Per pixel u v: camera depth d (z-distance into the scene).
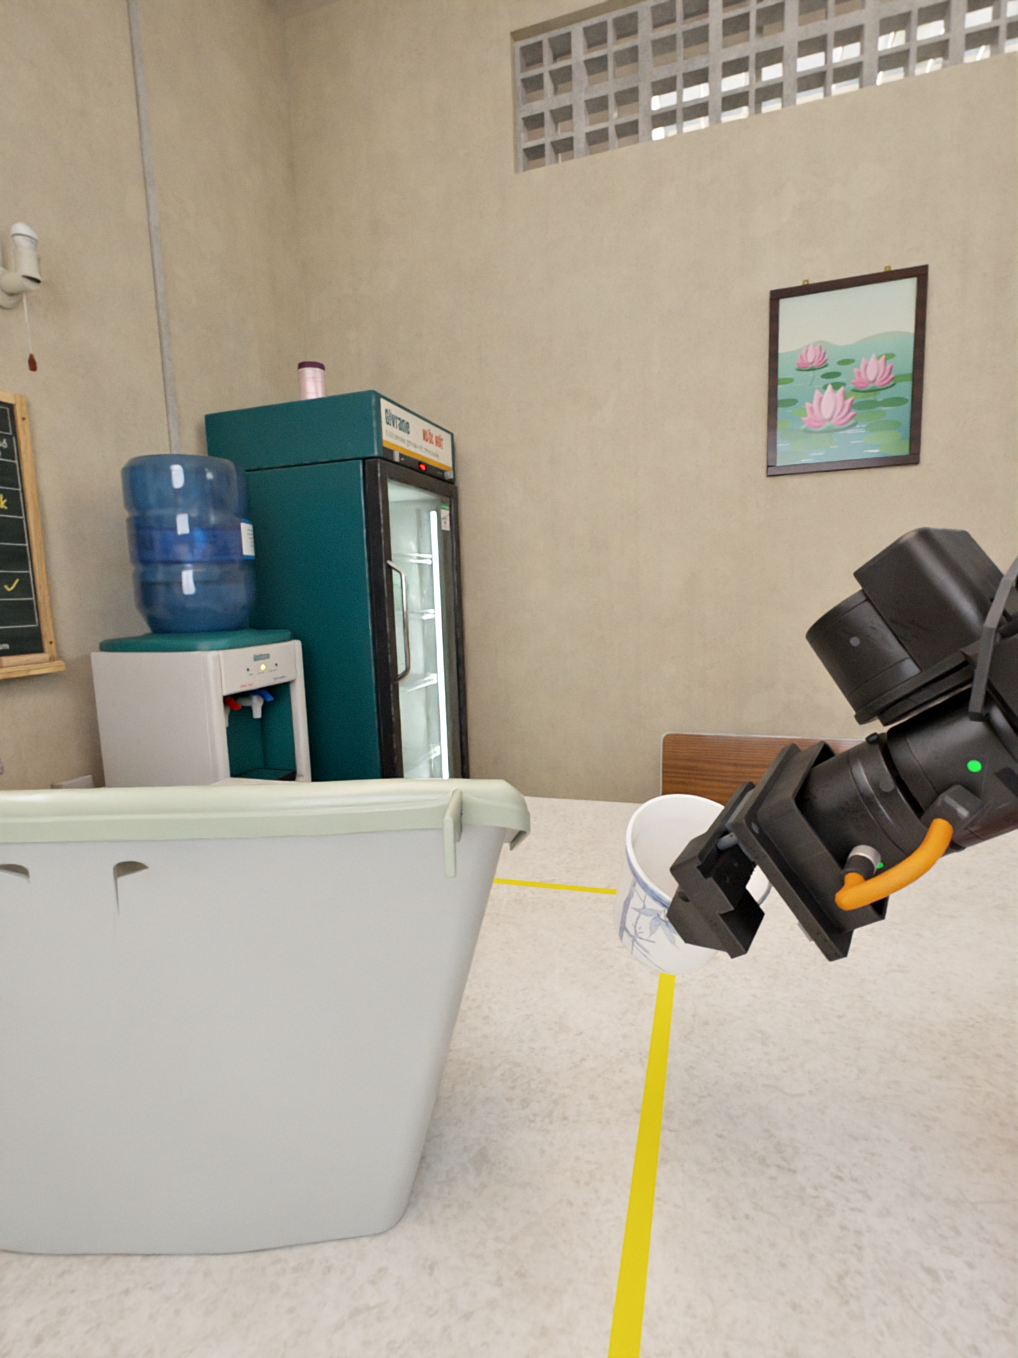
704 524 2.034
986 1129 0.379
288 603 1.860
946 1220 0.326
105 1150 0.312
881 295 1.802
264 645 1.549
